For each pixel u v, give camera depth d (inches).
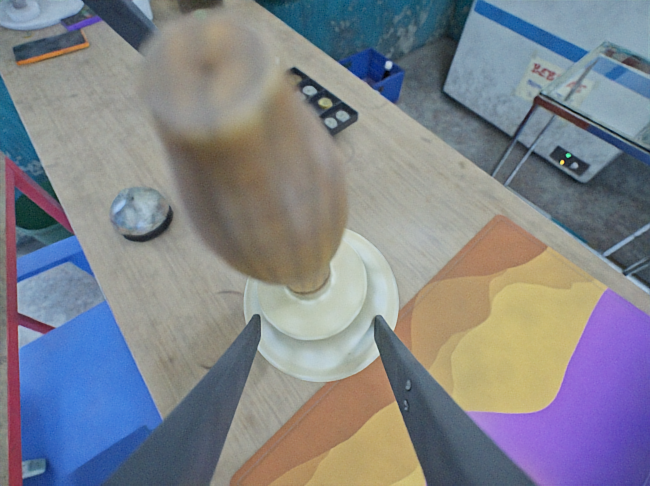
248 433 15.37
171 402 16.01
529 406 15.89
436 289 18.92
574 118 36.37
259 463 14.71
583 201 66.60
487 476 2.43
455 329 17.76
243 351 4.64
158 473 2.42
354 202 22.14
